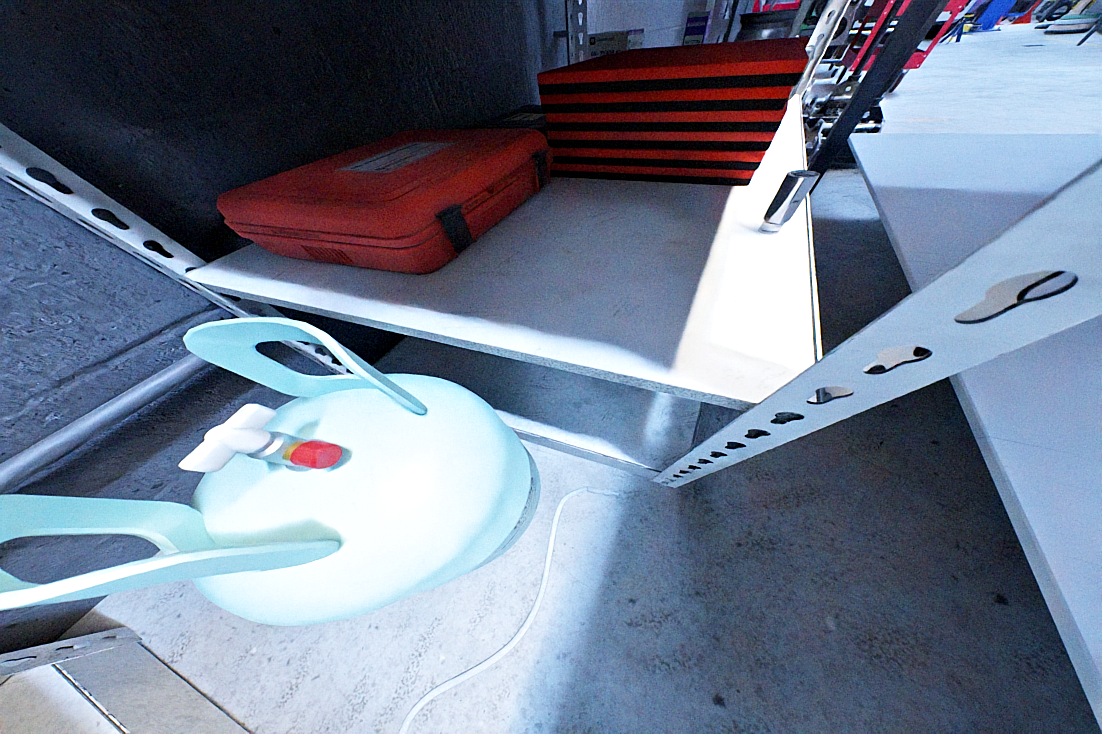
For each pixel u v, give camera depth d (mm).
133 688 329
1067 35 3892
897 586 376
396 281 294
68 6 265
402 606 394
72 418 344
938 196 609
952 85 2316
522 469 314
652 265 284
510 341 226
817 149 1270
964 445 486
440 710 331
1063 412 288
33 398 317
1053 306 80
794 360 197
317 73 428
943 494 441
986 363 332
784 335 212
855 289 765
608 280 272
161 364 392
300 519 185
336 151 481
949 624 350
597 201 394
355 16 443
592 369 206
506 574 410
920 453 482
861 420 526
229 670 364
